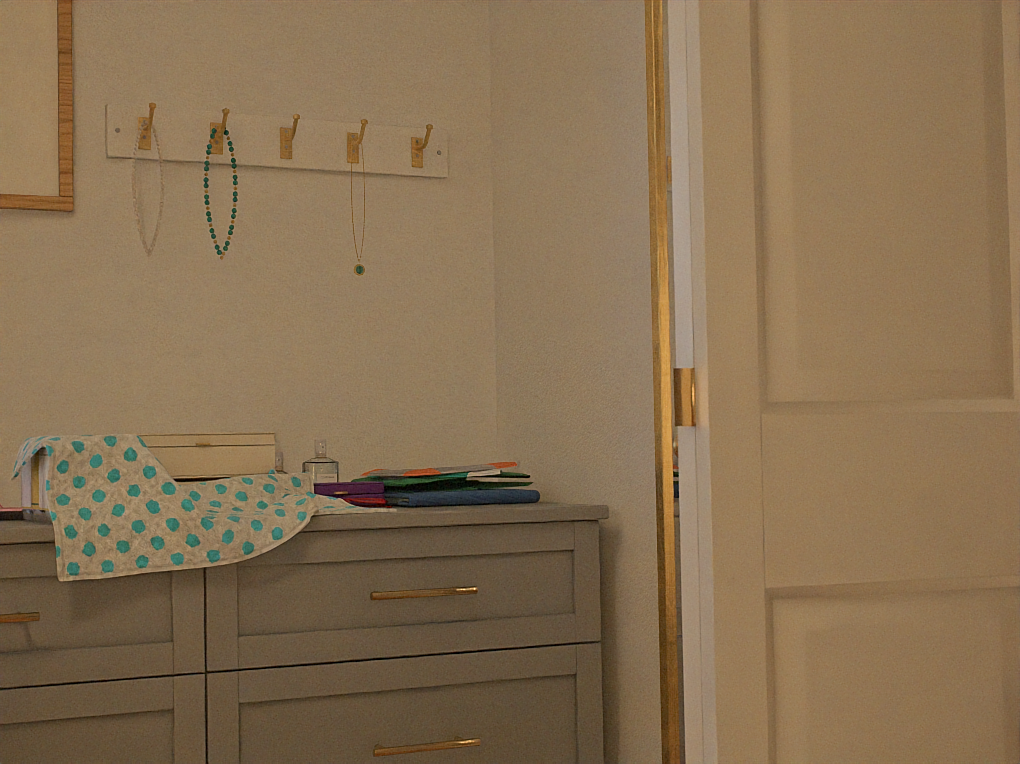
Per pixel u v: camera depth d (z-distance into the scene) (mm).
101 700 2205
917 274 1728
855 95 1711
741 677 1631
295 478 2573
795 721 1656
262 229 2835
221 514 2347
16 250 2649
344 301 2896
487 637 2464
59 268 2678
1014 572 1750
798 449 1666
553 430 2813
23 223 2656
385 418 2920
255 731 2306
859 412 1694
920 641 1708
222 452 2565
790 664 1658
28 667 2165
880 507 1696
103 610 2220
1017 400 1770
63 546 2154
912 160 1732
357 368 2901
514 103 2952
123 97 2738
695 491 1659
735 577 1634
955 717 1719
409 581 2420
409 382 2944
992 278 1761
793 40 1688
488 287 3023
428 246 2973
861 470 1690
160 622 2253
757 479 1648
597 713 2541
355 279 2907
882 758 1686
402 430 2934
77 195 2696
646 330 2530
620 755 2603
